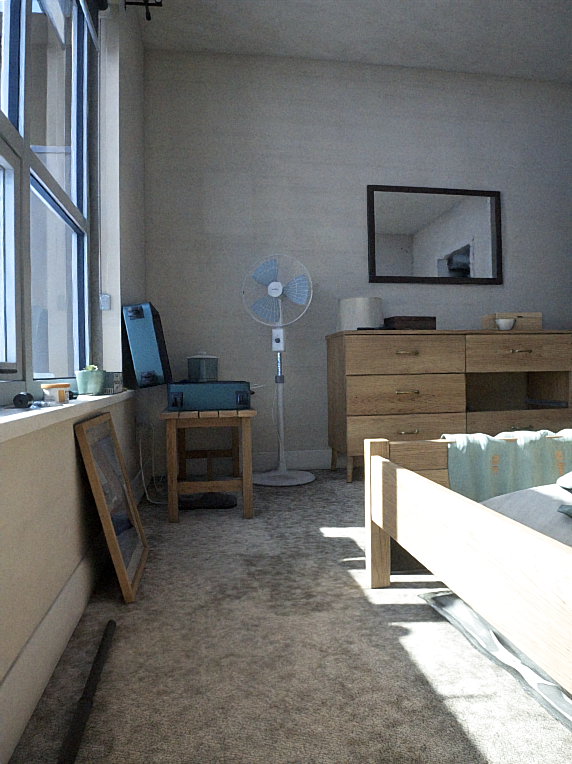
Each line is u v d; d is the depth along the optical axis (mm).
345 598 1426
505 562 802
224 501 2397
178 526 2133
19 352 1346
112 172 2188
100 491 1394
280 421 3005
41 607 1063
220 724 908
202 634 1238
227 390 2227
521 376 3493
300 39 3092
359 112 3352
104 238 2188
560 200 3582
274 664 1103
